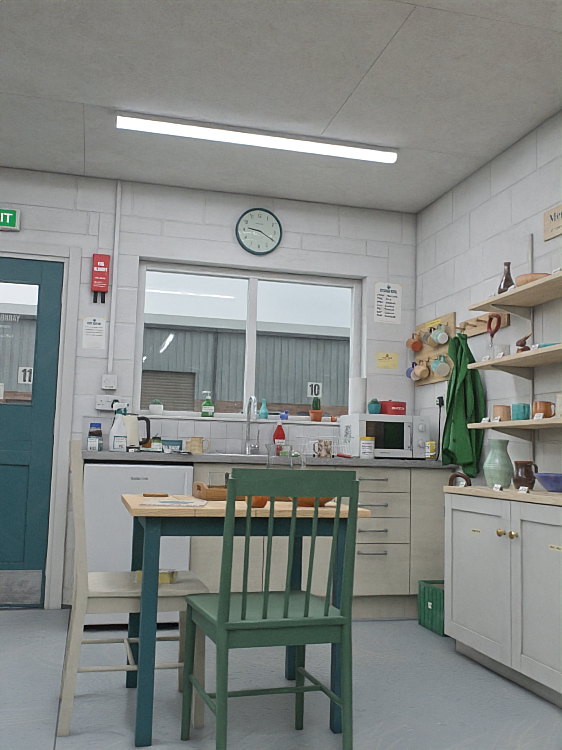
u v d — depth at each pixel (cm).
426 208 499.0
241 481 208.4
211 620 214.1
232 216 481.8
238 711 269.1
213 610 222.3
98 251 458.7
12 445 437.0
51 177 455.8
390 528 427.0
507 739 249.3
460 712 274.7
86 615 378.4
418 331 496.7
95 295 453.4
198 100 357.7
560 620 277.2
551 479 304.3
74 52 317.5
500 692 299.7
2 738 238.1
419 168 434.0
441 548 433.5
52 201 454.6
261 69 327.3
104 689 289.7
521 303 362.9
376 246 504.8
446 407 420.2
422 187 464.2
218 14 287.2
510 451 384.4
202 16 288.8
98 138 404.6
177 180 463.8
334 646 253.8
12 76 339.5
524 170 385.3
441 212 476.8
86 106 367.3
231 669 321.3
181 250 471.5
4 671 309.4
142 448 415.2
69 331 448.5
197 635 254.7
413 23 289.5
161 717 260.9
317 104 358.4
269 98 353.7
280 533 253.2
